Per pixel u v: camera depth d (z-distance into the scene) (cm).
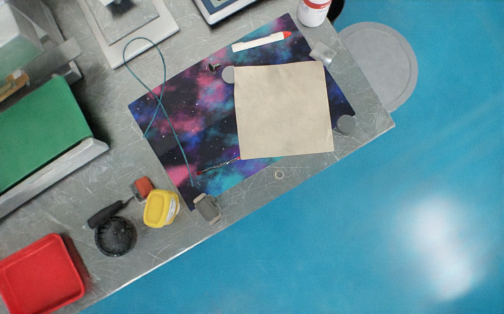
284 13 96.1
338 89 94.3
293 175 92.9
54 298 90.2
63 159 82.5
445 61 177.1
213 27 95.8
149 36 93.6
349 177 172.9
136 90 94.6
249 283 169.3
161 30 93.7
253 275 169.6
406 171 173.1
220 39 95.6
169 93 94.4
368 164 173.3
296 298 168.8
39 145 83.0
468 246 170.3
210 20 91.2
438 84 176.2
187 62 95.1
